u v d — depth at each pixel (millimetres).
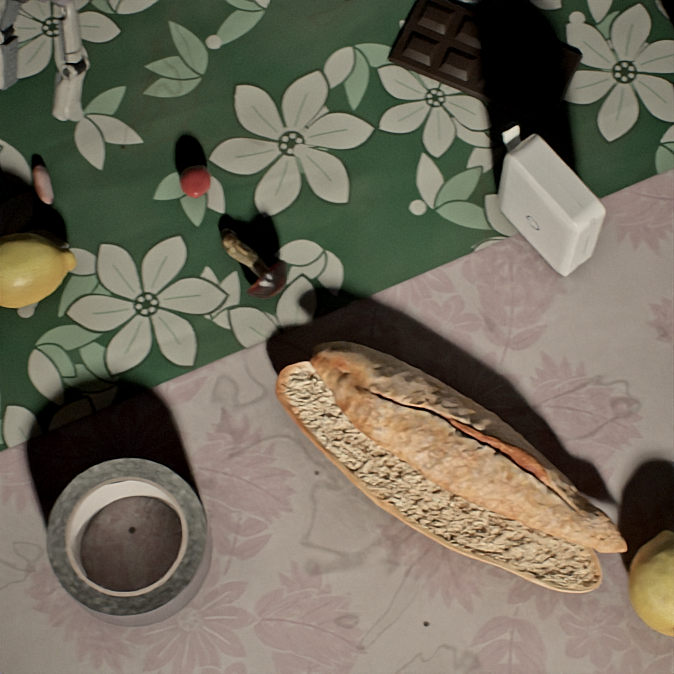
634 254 1399
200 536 1289
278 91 1439
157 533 1344
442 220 1407
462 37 1442
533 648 1317
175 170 1421
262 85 1440
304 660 1317
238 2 1460
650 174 1415
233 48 1448
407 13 1455
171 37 1453
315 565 1336
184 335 1384
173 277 1397
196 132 1430
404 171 1419
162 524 1346
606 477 1351
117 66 1446
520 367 1376
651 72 1439
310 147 1425
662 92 1434
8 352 1382
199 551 1286
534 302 1390
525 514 1301
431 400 1319
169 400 1372
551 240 1349
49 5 1462
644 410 1365
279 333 1384
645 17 1452
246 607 1328
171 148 1426
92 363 1379
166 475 1302
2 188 1419
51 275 1360
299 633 1322
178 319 1388
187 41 1451
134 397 1373
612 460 1355
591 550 1313
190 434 1364
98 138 1429
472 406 1329
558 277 1395
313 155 1423
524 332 1383
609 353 1378
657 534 1339
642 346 1379
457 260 1400
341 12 1456
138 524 1346
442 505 1324
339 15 1456
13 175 1421
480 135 1426
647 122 1427
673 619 1270
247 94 1438
